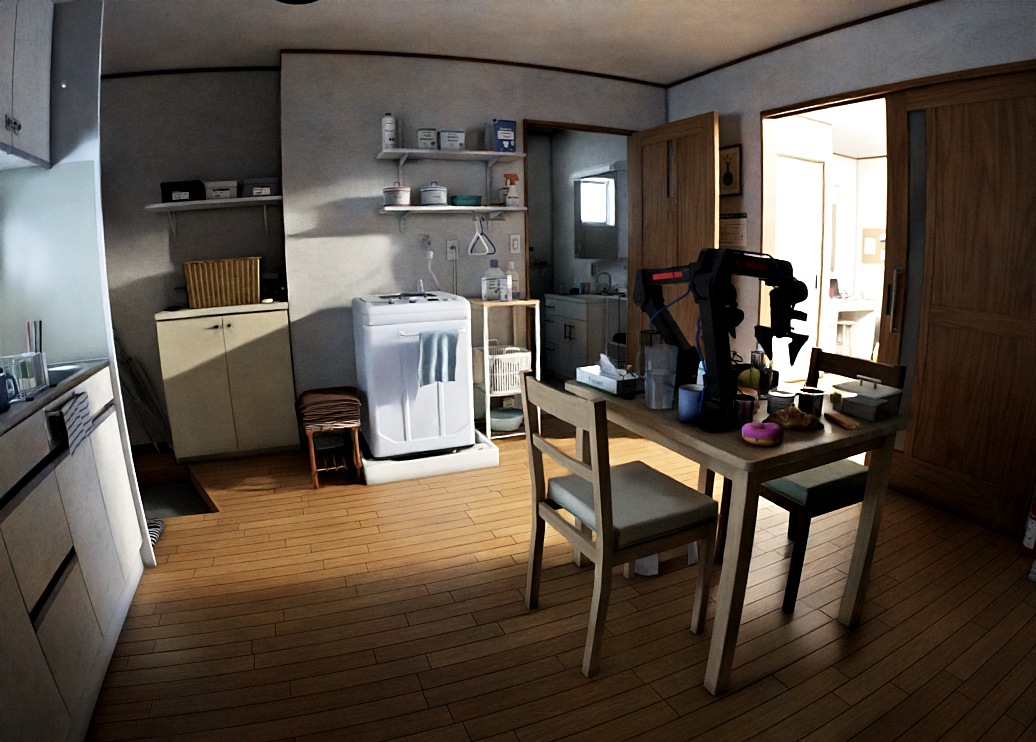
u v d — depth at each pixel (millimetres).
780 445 1270
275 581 1966
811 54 2668
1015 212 1854
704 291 1300
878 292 6084
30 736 845
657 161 3620
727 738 1224
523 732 1294
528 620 1767
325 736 1259
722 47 2994
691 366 1697
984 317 2056
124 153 2922
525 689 1451
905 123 2263
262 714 1313
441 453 3263
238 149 3191
